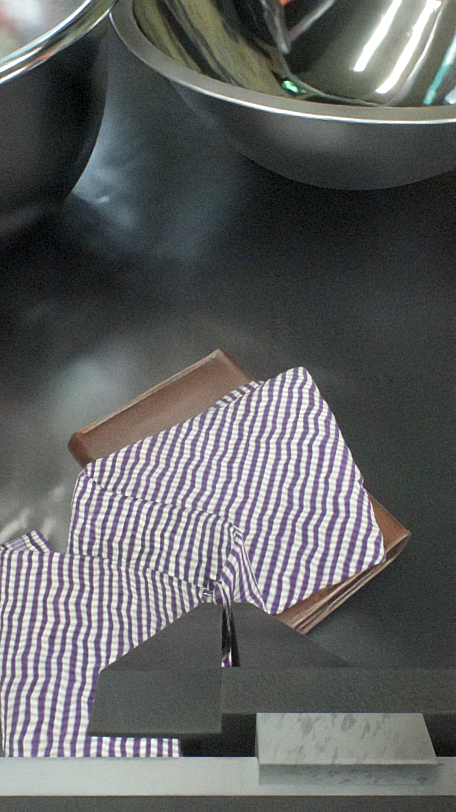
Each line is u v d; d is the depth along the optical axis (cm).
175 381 27.6
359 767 7.0
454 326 33.0
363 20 47.1
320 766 7.0
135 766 7.4
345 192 41.0
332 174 33.8
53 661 21.5
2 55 42.3
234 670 8.1
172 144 45.5
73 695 21.1
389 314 33.8
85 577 22.1
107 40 31.8
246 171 42.9
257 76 46.3
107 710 8.0
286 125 29.6
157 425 26.0
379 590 24.4
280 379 25.8
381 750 7.1
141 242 38.5
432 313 33.7
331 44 47.7
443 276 35.5
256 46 46.3
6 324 34.4
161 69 29.8
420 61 46.0
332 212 39.7
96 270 37.0
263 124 30.4
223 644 17.2
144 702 8.1
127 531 22.5
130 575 21.1
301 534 21.8
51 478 28.1
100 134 46.8
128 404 27.0
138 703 8.1
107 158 44.6
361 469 27.8
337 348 32.4
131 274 36.7
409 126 28.1
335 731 7.3
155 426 26.0
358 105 47.1
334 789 7.2
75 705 21.0
